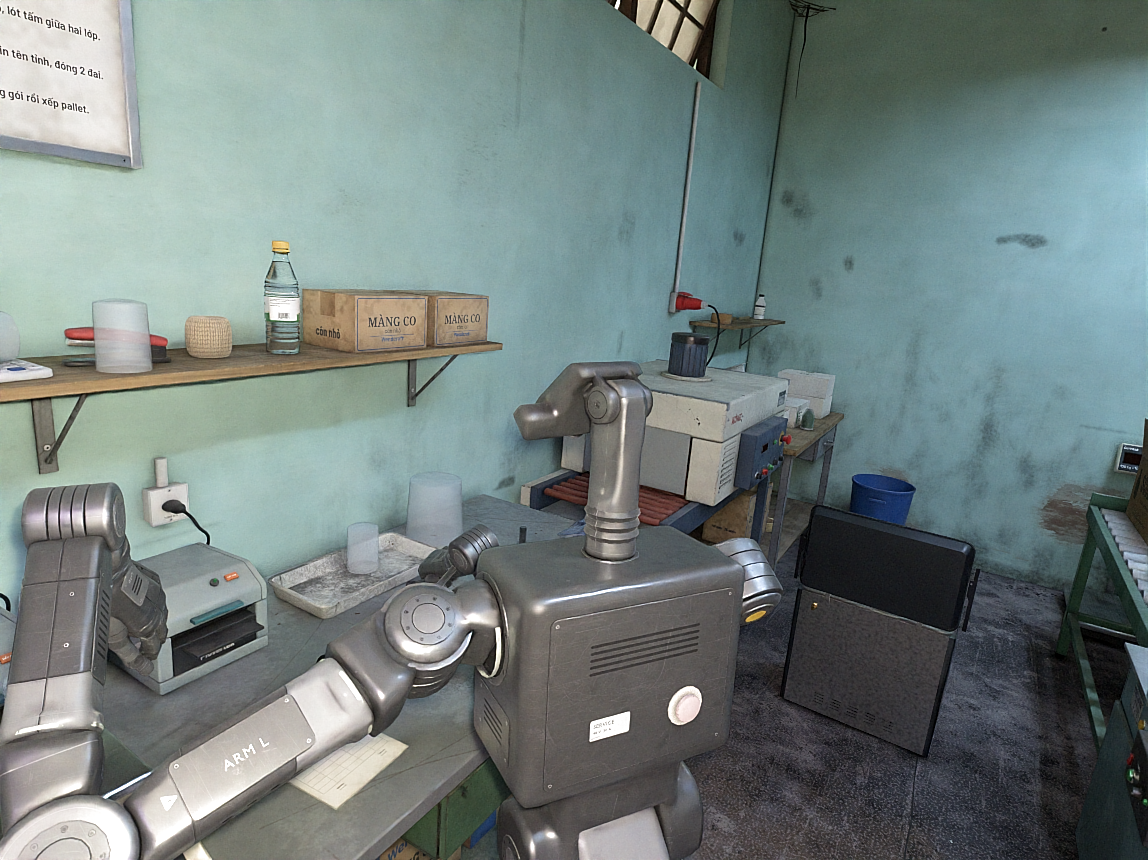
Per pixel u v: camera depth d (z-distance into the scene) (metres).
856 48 3.884
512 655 0.712
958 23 3.618
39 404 1.130
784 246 4.266
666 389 2.364
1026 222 3.606
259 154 1.380
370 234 1.658
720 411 2.208
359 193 1.608
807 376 3.986
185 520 1.393
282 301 1.313
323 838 0.890
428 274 1.852
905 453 4.098
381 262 1.704
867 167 3.954
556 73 2.170
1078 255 3.515
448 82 1.782
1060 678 2.906
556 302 2.420
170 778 0.553
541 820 0.785
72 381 0.963
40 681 0.558
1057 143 3.485
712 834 1.947
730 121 3.489
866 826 2.022
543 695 0.695
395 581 1.556
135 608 0.741
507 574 0.739
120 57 1.129
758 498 3.104
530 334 2.320
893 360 4.049
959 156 3.713
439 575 1.282
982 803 2.151
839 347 4.194
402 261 1.763
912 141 3.816
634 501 0.779
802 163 4.133
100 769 0.563
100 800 0.522
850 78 3.924
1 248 1.054
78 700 0.559
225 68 1.291
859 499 3.934
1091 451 3.621
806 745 2.355
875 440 4.174
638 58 2.587
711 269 3.653
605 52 2.387
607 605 0.711
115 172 1.167
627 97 2.572
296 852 0.867
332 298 1.432
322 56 1.459
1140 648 1.772
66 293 1.139
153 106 1.198
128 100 1.146
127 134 1.160
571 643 0.697
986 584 3.798
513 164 2.072
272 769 0.586
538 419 0.766
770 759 2.271
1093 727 2.222
